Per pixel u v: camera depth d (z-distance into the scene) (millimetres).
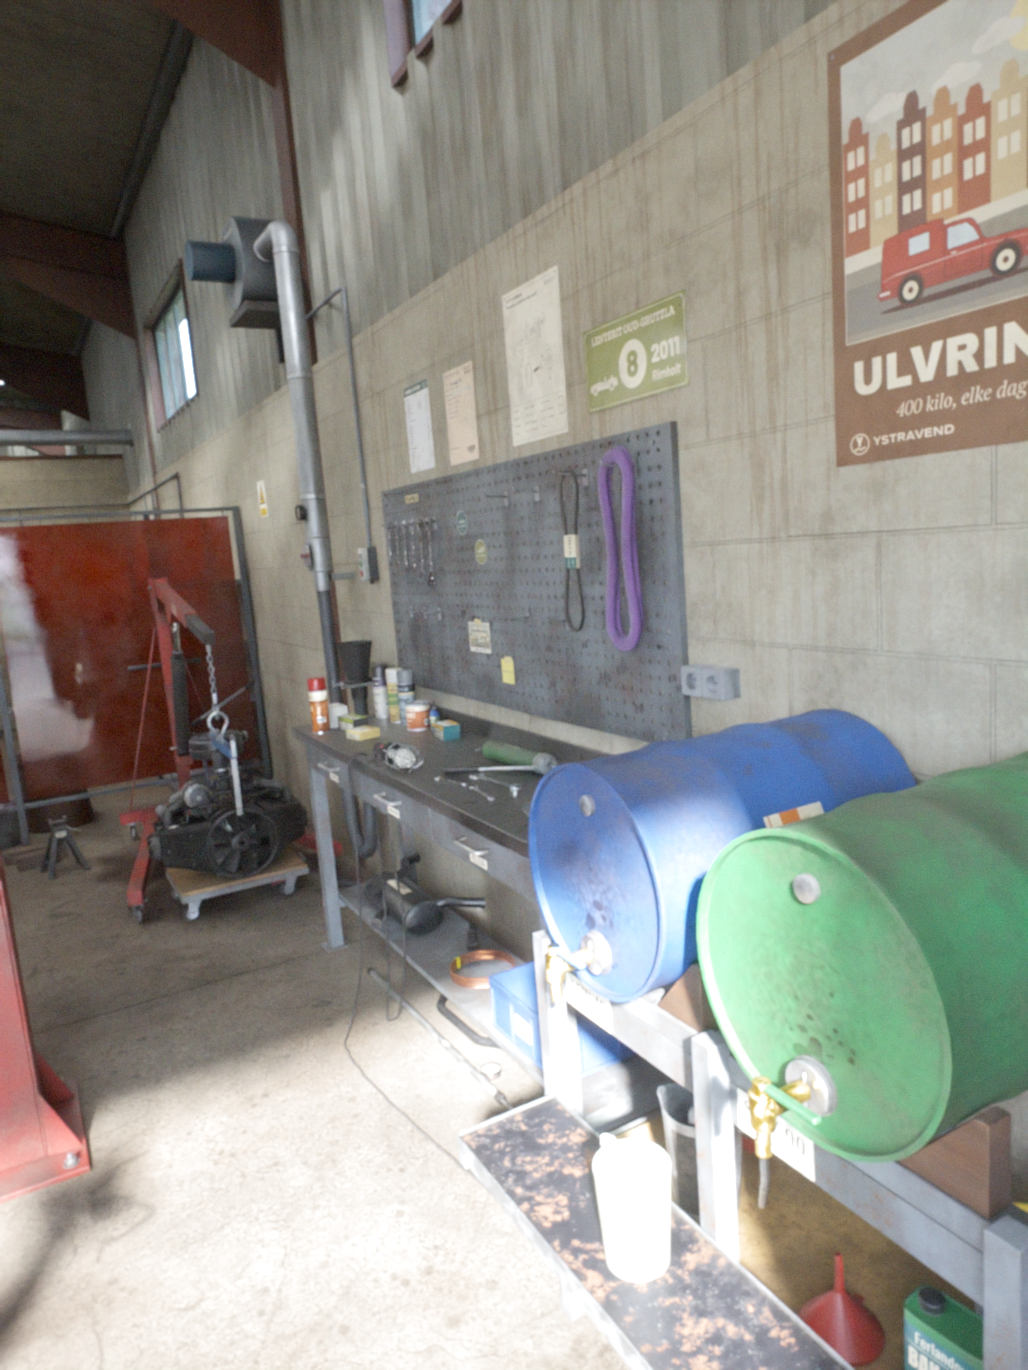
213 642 4061
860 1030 1026
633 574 2143
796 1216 1582
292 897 4240
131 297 8094
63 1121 2598
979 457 1445
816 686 1807
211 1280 1998
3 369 11761
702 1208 1369
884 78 1492
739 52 1772
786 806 1455
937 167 1435
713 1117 1317
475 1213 2139
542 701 2722
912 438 1542
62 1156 2441
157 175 6485
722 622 2018
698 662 2108
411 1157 2354
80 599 10014
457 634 3170
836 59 1565
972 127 1378
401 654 3652
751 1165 1716
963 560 1494
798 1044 1117
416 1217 2141
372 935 3748
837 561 1718
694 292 1947
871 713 1700
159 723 8118
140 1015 3220
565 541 2370
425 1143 2406
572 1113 1681
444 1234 2081
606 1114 2141
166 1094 2722
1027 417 1369
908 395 1537
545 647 2664
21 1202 2296
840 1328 1313
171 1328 1880
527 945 3087
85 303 7994
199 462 6582
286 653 5253
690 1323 1219
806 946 1081
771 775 1483
